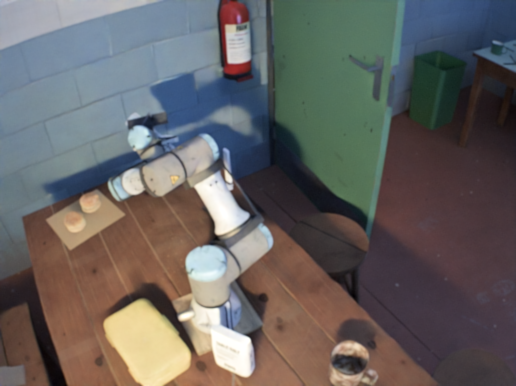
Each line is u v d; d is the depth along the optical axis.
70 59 1.706
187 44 2.002
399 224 2.332
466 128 2.804
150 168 0.870
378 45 1.515
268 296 1.087
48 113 1.775
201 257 0.911
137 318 0.950
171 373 0.876
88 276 1.144
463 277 2.006
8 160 1.763
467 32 3.284
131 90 1.969
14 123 1.695
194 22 1.957
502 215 2.345
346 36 1.674
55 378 1.516
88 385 0.876
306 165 2.400
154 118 1.236
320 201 2.378
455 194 2.515
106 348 0.961
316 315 1.036
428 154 2.858
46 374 1.184
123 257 1.201
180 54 2.011
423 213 2.394
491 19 3.320
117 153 2.106
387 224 2.336
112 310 1.053
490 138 3.018
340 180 2.107
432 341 1.736
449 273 2.034
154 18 1.831
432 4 2.841
